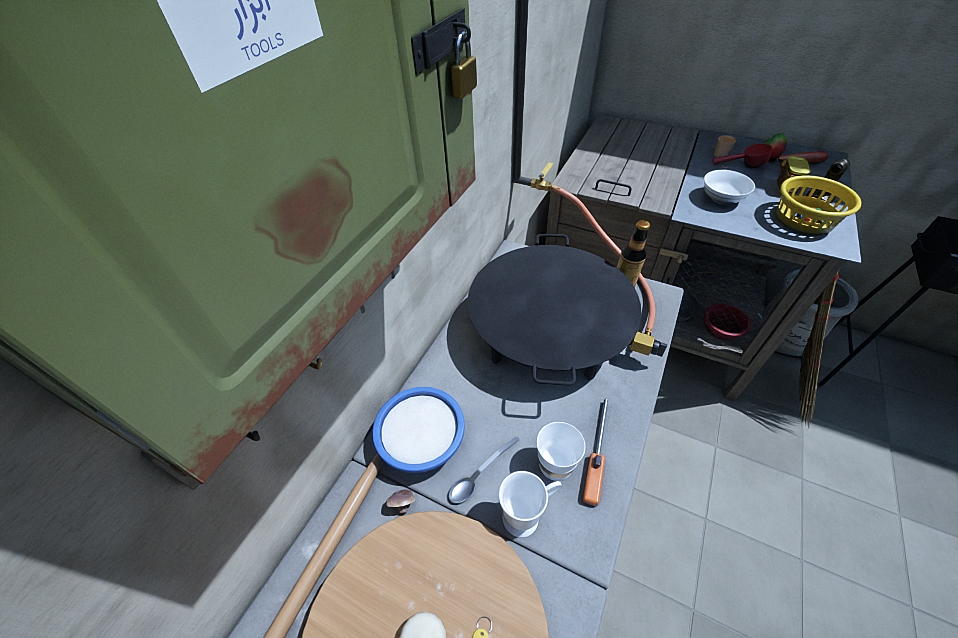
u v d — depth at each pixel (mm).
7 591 400
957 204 1568
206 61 250
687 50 1608
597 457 855
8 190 193
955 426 1725
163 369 286
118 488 467
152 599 556
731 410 1806
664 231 1449
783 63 1512
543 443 866
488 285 1045
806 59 1478
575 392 994
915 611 1335
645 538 1498
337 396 797
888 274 1833
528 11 1021
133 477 479
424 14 414
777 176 1506
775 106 1606
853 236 1282
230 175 286
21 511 390
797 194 1431
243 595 728
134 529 500
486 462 871
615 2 1604
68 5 192
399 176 461
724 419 1781
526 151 1318
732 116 1689
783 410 1798
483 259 1273
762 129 1674
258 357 361
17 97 187
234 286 316
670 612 1356
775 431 1738
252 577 735
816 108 1557
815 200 1366
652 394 983
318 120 339
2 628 406
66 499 422
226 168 282
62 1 190
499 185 1203
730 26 1507
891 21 1331
